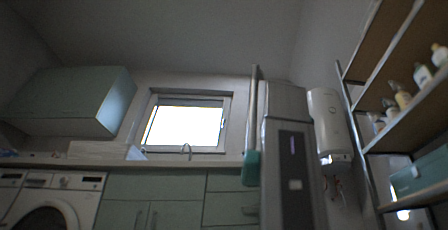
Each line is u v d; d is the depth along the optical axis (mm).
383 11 1002
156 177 1031
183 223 958
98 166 942
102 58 1795
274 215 641
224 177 1137
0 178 732
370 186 1042
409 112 781
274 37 1975
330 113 1770
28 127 1221
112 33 1591
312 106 1862
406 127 936
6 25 1101
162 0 1461
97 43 1629
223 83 2238
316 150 843
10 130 1174
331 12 1618
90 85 1439
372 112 1211
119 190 940
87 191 882
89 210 843
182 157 1680
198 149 1843
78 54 1658
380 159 1583
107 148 1155
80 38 1518
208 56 2065
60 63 1640
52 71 1386
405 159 1299
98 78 1494
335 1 1532
